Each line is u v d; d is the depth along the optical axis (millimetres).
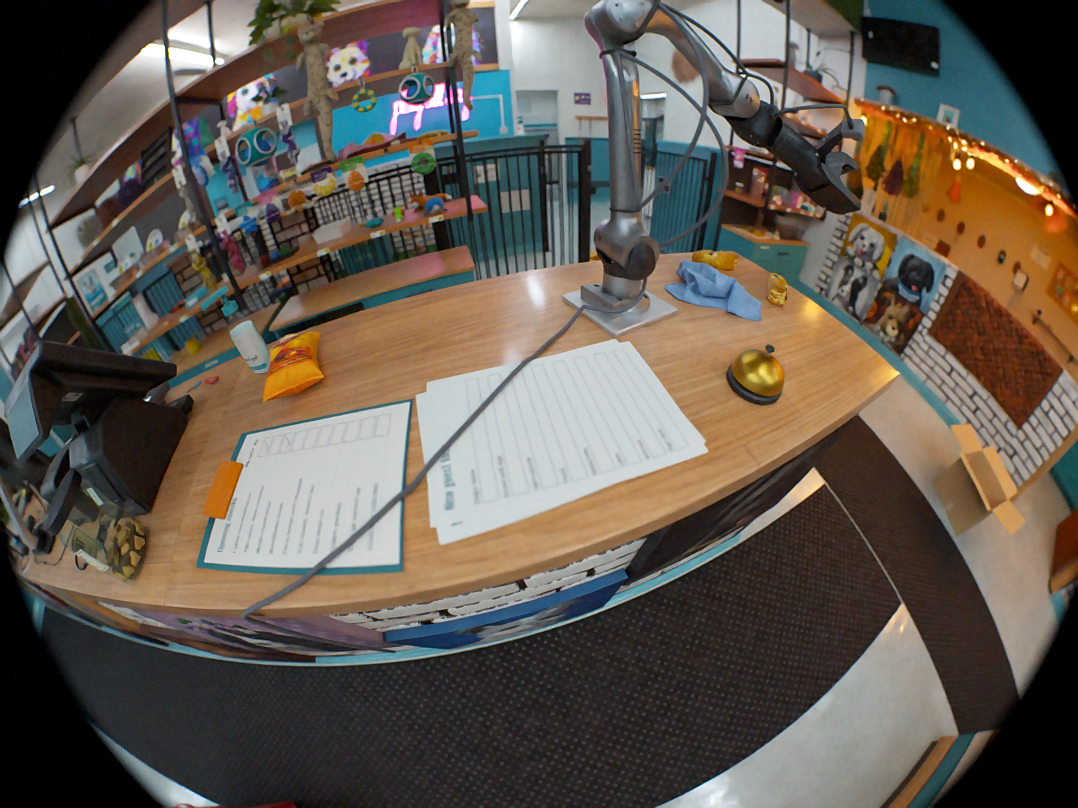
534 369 426
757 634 811
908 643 540
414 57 828
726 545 1000
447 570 250
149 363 252
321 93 725
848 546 956
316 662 712
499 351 466
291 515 276
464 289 624
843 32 714
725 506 424
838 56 961
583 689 768
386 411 384
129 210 514
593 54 3209
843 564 908
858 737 366
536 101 5837
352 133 2471
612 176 381
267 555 238
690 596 963
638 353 443
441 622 512
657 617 925
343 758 504
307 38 499
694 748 563
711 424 352
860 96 1051
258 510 275
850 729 409
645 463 316
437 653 837
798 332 490
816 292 2459
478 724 680
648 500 292
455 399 393
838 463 1266
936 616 544
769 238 2138
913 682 401
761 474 332
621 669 808
